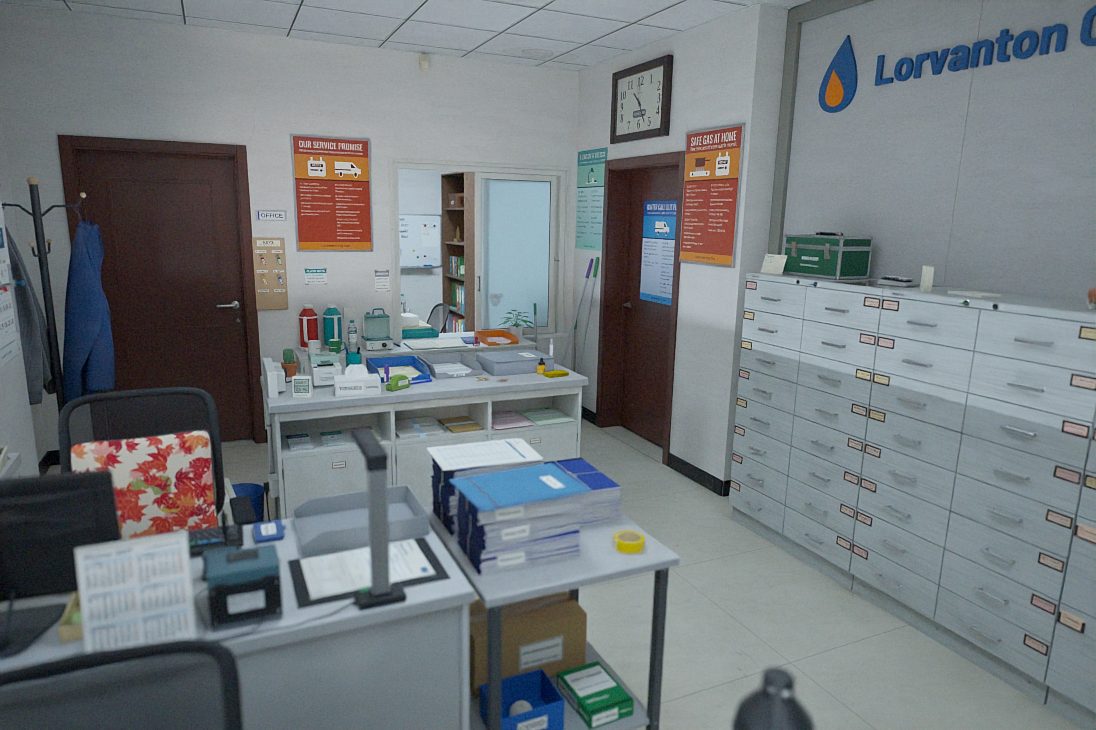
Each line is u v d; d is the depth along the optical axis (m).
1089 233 2.610
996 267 2.930
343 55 4.864
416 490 3.421
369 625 1.630
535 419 3.728
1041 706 2.501
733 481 3.925
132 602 1.434
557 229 5.880
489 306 5.732
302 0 3.866
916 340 2.840
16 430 2.722
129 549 1.431
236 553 1.580
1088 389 2.275
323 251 5.052
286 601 1.641
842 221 3.632
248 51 4.619
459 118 5.284
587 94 5.512
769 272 3.687
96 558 1.406
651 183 5.114
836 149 3.634
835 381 3.181
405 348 5.196
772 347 3.575
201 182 4.738
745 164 3.944
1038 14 2.715
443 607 1.678
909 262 3.297
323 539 1.868
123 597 1.427
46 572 1.453
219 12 4.157
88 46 4.261
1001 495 2.560
